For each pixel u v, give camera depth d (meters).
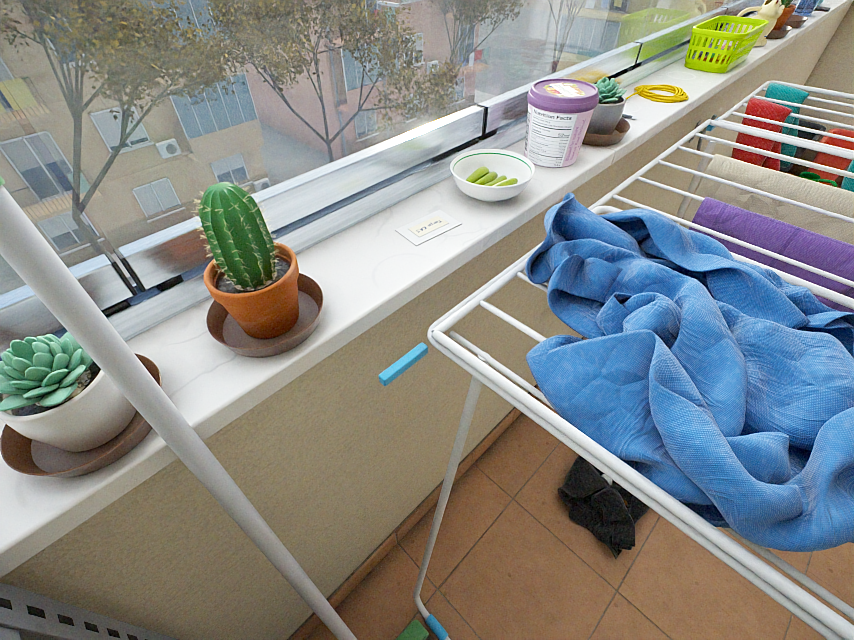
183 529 0.499
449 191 0.667
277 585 0.770
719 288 0.501
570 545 1.154
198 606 0.611
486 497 1.251
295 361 0.429
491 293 0.542
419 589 0.992
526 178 0.639
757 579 0.320
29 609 0.325
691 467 0.333
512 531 1.182
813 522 0.305
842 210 0.737
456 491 1.265
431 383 0.802
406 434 0.842
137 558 0.468
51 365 0.314
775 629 1.013
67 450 0.347
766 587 0.317
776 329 0.409
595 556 1.133
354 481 0.779
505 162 0.674
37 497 0.331
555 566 1.118
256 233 0.372
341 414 0.623
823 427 0.335
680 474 0.352
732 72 1.079
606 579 1.094
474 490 1.266
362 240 0.575
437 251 0.553
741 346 0.420
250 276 0.392
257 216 0.372
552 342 0.454
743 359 0.394
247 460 0.519
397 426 0.791
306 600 0.574
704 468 0.325
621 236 0.538
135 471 0.354
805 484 0.331
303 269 0.531
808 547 0.301
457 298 0.699
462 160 0.665
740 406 0.370
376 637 1.018
